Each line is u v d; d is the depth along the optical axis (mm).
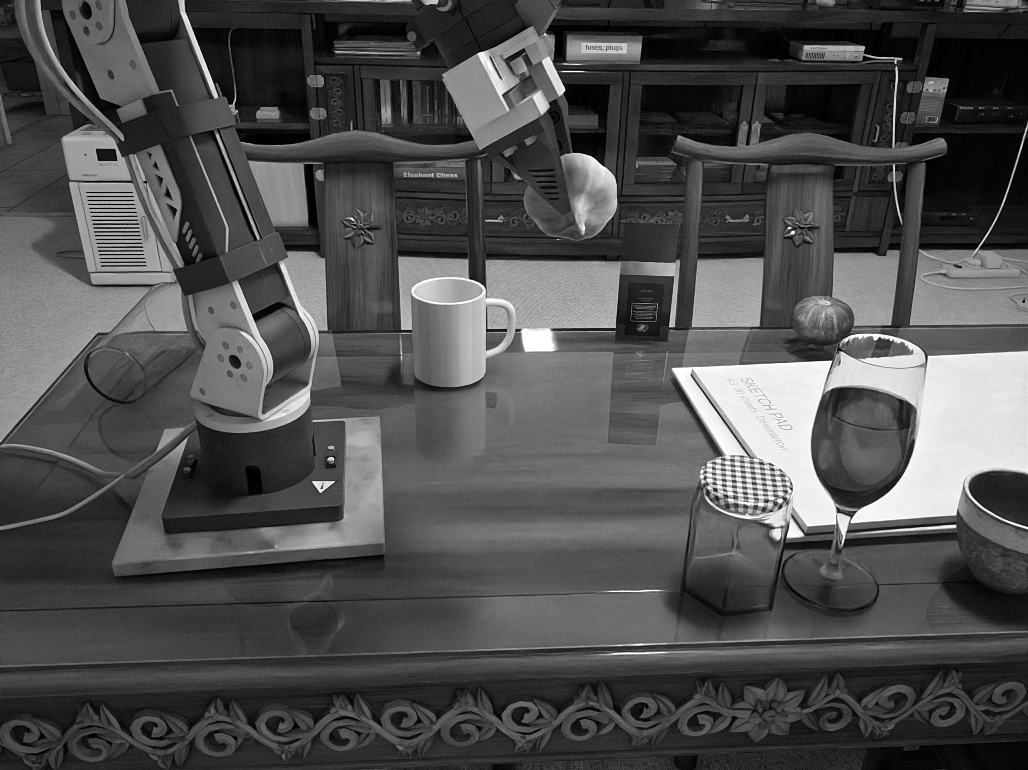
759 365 993
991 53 3168
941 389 948
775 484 629
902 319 1256
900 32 3212
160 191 637
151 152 625
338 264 1189
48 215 3387
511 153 491
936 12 2765
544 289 2782
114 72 616
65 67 2708
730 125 3002
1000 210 3084
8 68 5246
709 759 1202
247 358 668
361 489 761
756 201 2970
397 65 2726
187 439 801
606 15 2635
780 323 1246
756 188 2947
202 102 641
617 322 1078
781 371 980
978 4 2883
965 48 3154
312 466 757
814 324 1040
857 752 1217
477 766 1185
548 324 2533
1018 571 646
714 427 885
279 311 697
